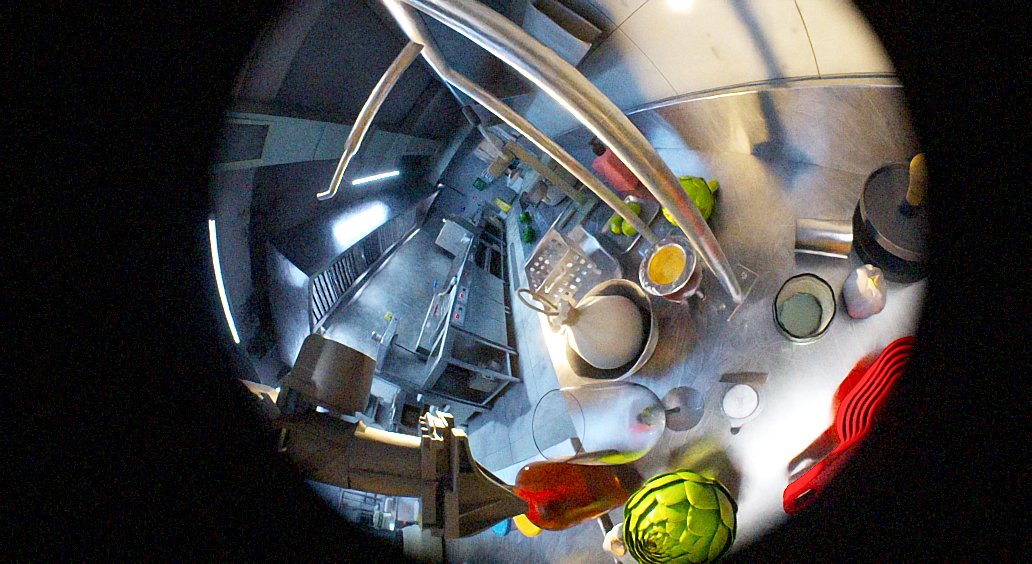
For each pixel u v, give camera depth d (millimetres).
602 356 269
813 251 148
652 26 244
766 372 145
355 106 1186
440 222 4955
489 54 560
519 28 78
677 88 355
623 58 375
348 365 89
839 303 106
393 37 1005
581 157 1174
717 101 277
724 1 124
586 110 104
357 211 1666
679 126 434
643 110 483
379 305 1851
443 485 66
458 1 60
